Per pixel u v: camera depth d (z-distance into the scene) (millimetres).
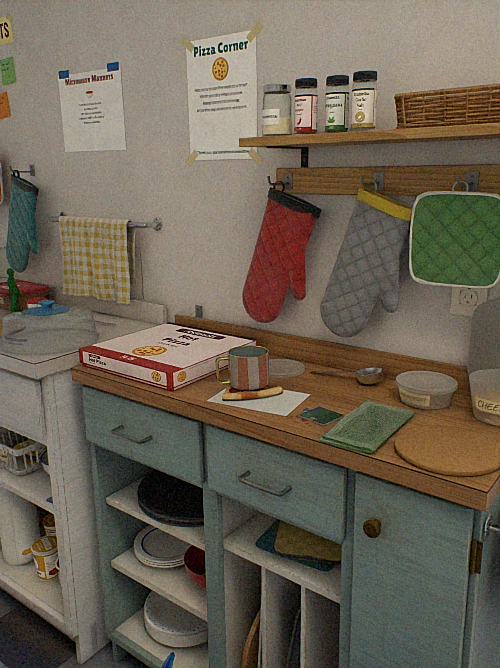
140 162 1677
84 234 1789
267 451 1126
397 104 1081
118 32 1621
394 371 1313
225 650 1384
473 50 1101
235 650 1440
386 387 1279
